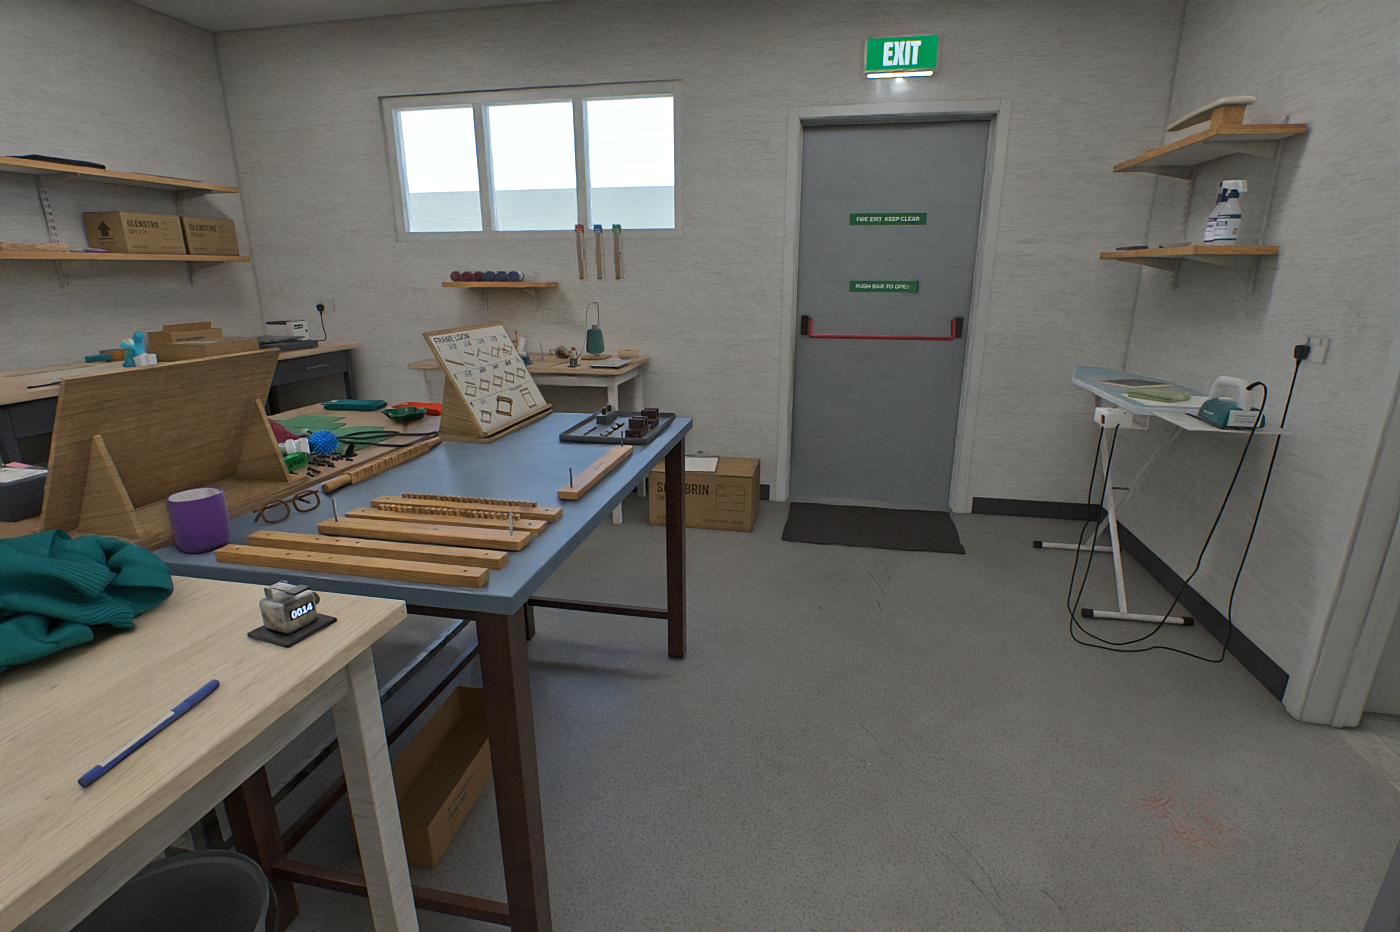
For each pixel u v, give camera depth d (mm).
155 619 837
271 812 1330
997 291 3464
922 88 3272
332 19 3706
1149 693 2173
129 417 1190
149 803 555
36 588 756
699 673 2288
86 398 1093
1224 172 2614
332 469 1622
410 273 4066
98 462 1135
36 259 3082
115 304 3445
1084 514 3691
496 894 1467
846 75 3320
